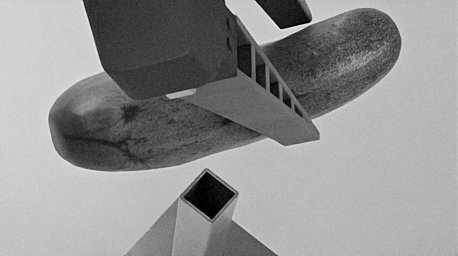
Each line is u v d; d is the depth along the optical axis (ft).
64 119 1.151
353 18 1.318
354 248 2.199
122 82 0.882
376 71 1.309
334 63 1.261
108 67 0.871
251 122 1.140
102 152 1.155
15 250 2.118
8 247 2.120
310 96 1.253
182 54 0.842
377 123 2.377
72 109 1.150
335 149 2.329
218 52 0.878
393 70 2.463
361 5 2.561
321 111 1.285
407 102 2.417
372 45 1.295
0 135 2.263
